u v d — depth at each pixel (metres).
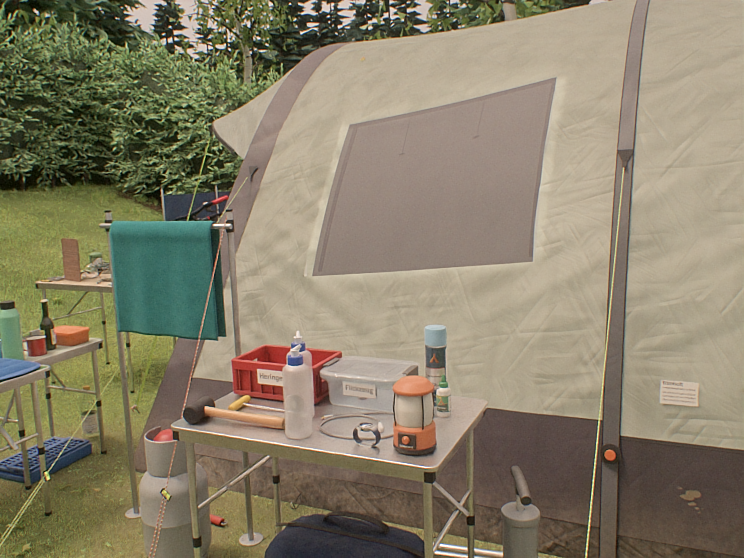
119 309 2.536
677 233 2.212
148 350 5.322
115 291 2.528
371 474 2.672
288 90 3.818
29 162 10.165
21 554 2.467
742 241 2.134
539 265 2.431
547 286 2.392
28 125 10.788
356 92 3.530
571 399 2.295
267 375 2.062
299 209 3.292
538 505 2.360
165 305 2.447
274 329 3.098
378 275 2.875
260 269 3.287
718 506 2.109
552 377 2.336
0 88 10.316
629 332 2.210
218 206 7.610
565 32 3.068
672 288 2.179
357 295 2.901
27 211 9.023
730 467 2.090
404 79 3.414
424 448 1.642
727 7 2.755
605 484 2.238
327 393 2.079
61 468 3.180
